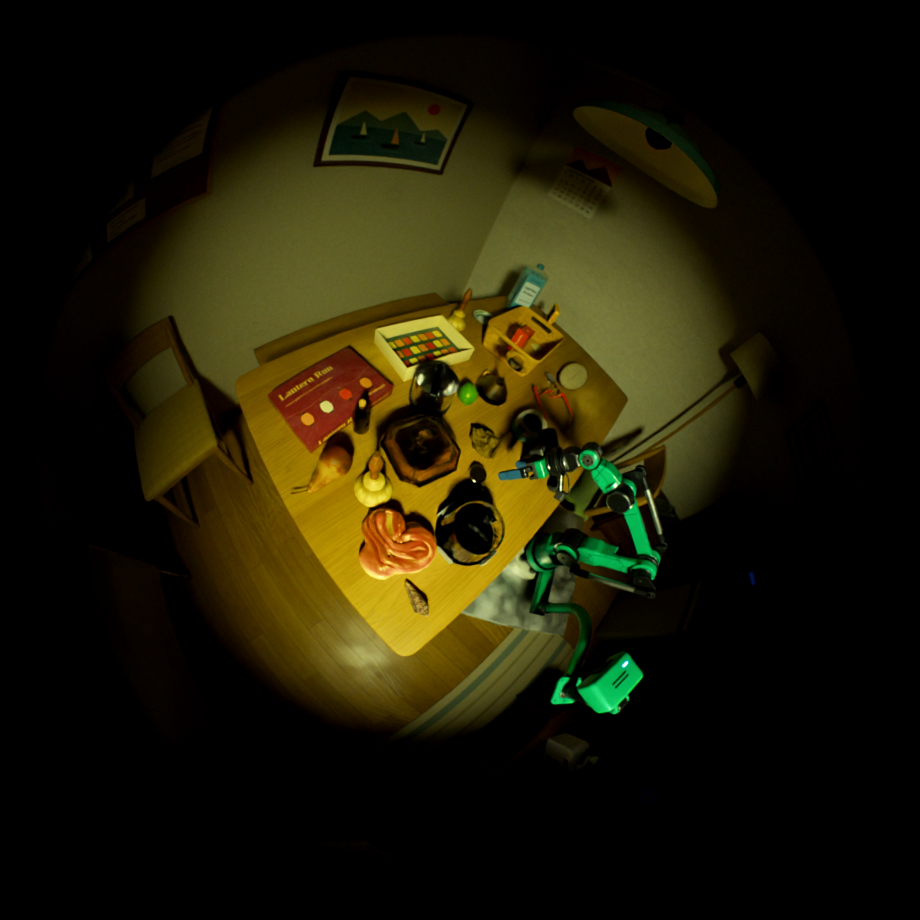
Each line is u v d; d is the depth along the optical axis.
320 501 0.502
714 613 0.636
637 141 0.170
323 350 0.680
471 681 0.940
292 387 0.560
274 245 0.659
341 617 0.940
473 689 0.919
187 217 0.271
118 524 0.568
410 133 0.491
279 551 0.978
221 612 0.728
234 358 0.931
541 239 1.165
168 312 0.482
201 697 0.306
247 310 0.805
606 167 0.608
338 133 0.360
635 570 0.438
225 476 1.018
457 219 1.120
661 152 0.154
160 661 0.234
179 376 0.717
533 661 1.057
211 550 0.838
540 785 0.348
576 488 1.080
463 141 0.625
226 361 0.903
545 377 0.917
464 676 0.951
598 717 0.905
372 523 0.481
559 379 0.925
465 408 0.735
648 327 1.026
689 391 0.999
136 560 0.368
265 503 1.048
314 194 0.575
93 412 0.311
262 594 0.857
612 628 1.119
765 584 0.722
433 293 1.510
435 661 0.959
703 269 0.620
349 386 0.612
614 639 1.066
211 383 0.908
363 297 1.249
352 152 0.475
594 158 0.605
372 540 0.467
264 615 0.815
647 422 1.283
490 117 0.500
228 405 1.095
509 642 1.085
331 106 0.219
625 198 0.680
